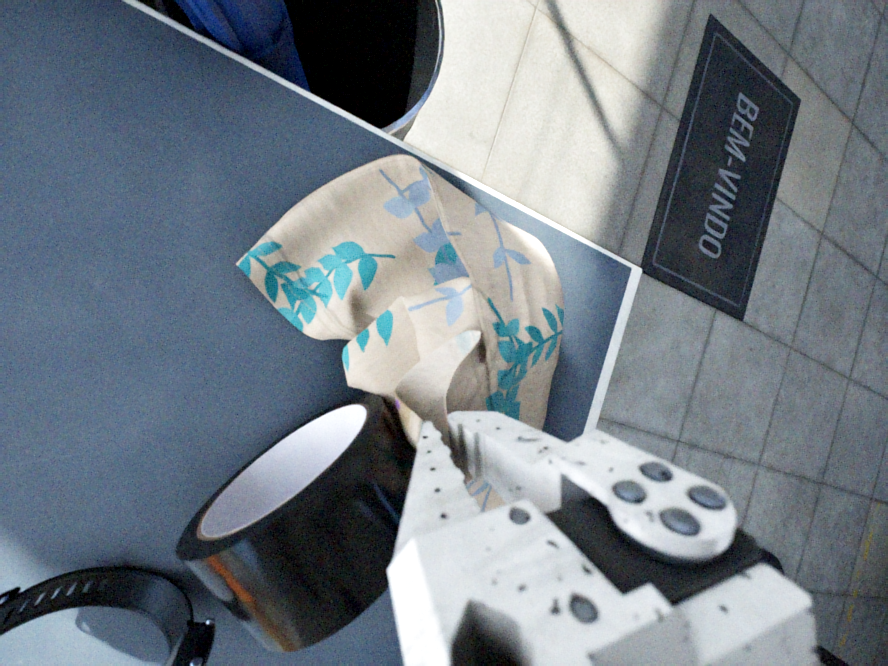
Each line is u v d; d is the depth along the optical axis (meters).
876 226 1.465
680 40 1.018
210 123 0.178
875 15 1.354
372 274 0.193
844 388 1.466
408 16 0.336
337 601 0.122
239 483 0.172
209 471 0.189
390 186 0.208
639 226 1.013
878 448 1.605
